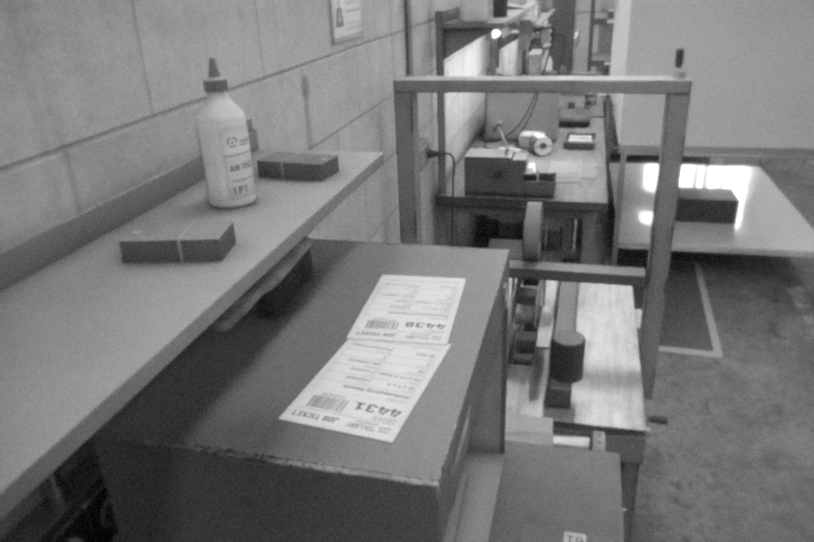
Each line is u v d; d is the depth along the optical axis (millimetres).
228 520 757
